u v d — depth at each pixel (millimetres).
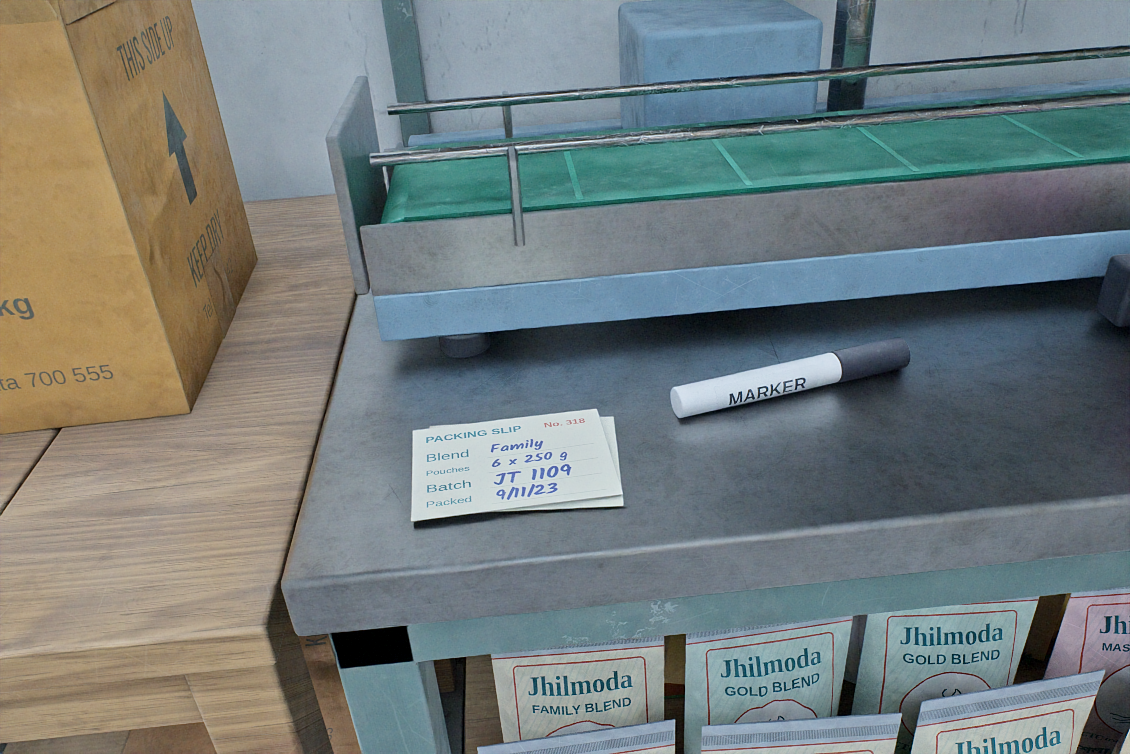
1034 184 525
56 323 561
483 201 524
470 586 398
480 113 966
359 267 519
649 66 634
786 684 838
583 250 522
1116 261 523
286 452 560
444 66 938
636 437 467
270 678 476
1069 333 532
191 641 435
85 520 514
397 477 449
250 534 495
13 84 487
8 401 584
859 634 986
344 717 962
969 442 446
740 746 725
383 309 531
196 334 634
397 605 400
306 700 527
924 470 430
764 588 435
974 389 487
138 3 593
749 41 630
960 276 552
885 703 884
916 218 529
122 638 434
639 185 532
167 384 592
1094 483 414
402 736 469
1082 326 538
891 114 514
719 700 841
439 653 439
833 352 495
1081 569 447
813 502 414
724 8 685
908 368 509
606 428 473
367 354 560
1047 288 583
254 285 780
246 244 793
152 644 434
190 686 474
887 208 525
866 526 400
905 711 878
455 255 517
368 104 596
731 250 530
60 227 530
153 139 592
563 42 935
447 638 435
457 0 905
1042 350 517
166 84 630
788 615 446
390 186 582
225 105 939
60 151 508
